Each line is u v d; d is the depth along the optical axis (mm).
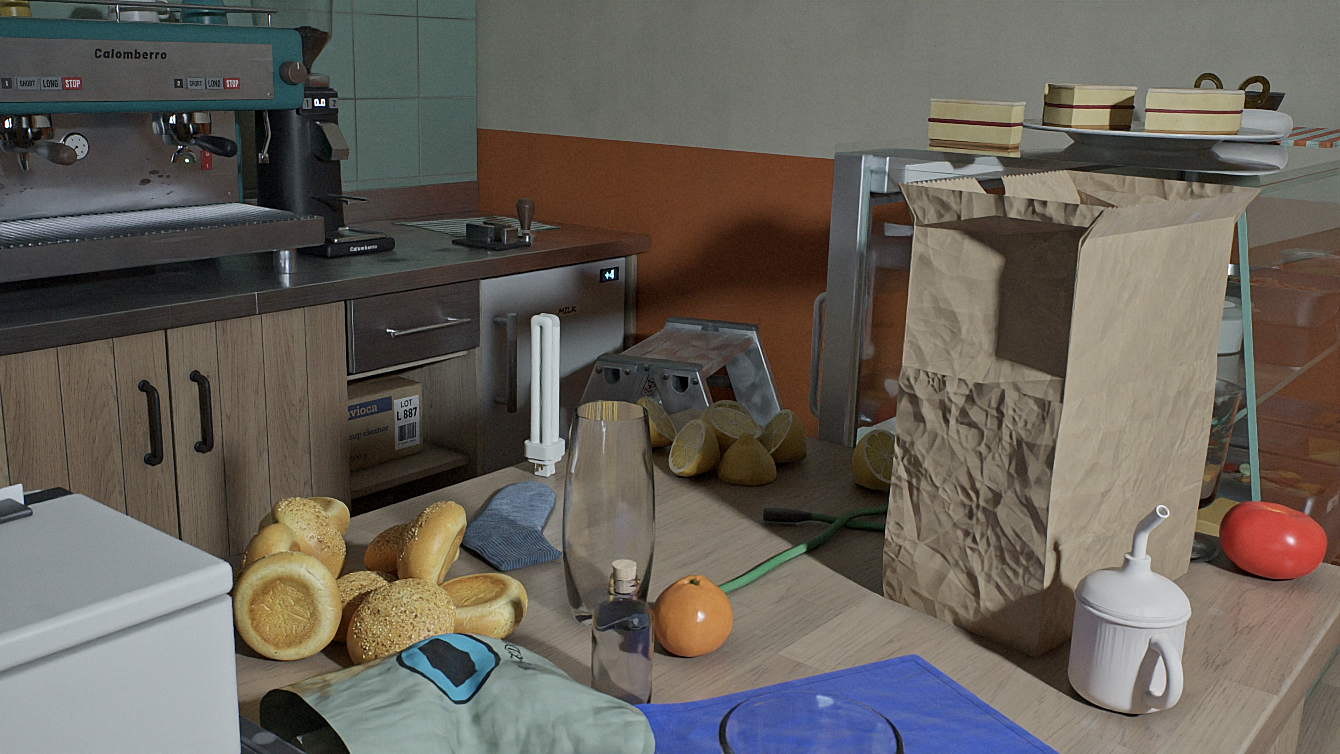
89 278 2306
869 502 1209
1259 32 2149
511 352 2750
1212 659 909
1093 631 825
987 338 914
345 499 2494
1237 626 964
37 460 1994
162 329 2123
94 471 2072
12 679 452
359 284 2401
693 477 1265
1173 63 2245
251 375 2275
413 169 3230
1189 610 825
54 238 2049
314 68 2948
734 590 1002
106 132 2320
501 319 2754
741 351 2590
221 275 2374
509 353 2751
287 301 2281
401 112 3169
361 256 2632
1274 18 2131
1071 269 841
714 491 1226
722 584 994
